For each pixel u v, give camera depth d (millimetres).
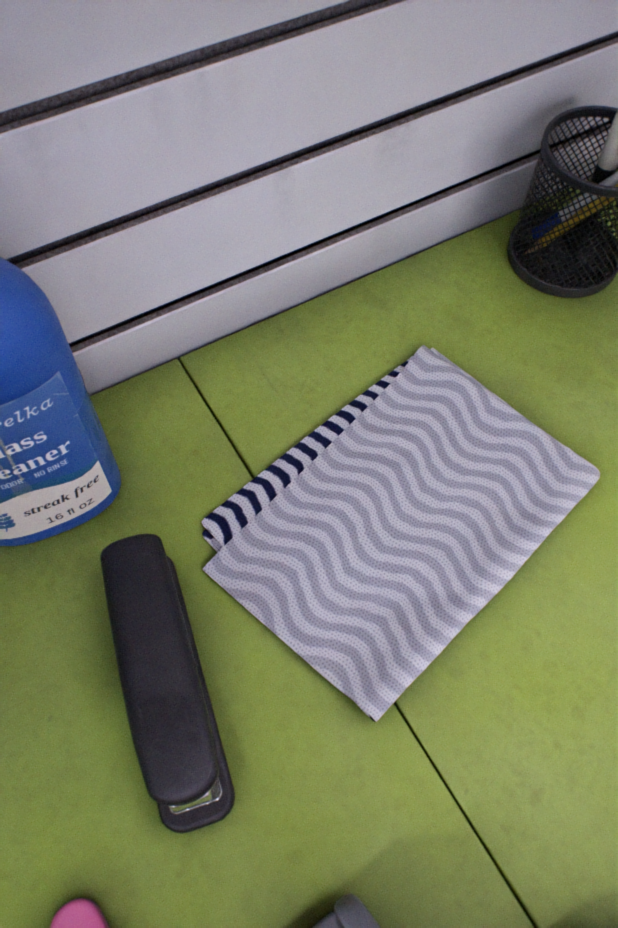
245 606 435
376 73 427
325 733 404
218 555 449
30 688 413
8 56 319
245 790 389
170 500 470
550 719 409
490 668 422
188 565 449
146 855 374
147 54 349
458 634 431
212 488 475
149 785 338
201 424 498
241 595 438
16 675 416
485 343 535
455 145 509
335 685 411
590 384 519
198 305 499
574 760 399
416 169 507
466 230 592
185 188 420
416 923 362
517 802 389
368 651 420
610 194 475
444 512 464
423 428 494
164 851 375
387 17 402
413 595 437
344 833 380
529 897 368
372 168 484
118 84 367
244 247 479
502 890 369
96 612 434
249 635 429
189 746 344
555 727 407
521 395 514
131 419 499
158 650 367
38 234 393
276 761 396
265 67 387
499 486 474
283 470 478
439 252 578
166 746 343
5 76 324
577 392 516
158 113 375
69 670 418
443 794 390
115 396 508
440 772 396
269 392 511
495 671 421
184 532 460
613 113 512
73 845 376
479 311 550
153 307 478
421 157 500
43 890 366
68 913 352
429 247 584
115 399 506
